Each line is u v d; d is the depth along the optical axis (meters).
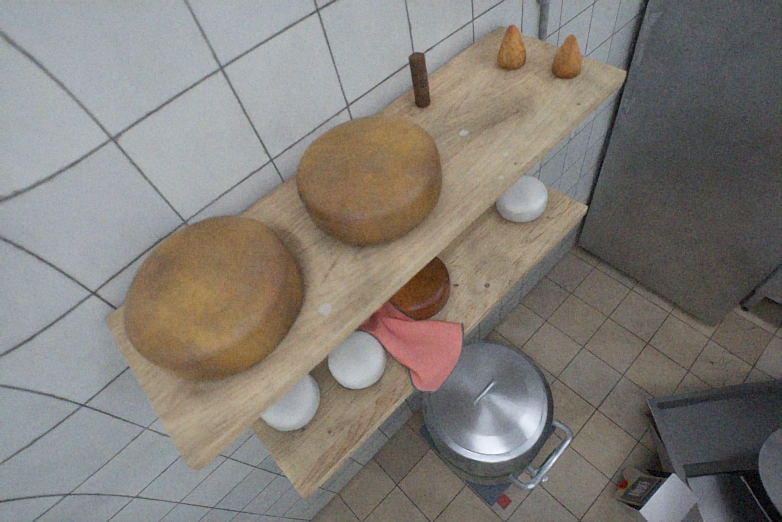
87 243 0.497
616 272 2.104
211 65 0.487
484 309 0.862
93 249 0.506
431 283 0.837
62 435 0.623
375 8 0.600
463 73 0.735
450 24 0.721
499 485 1.534
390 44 0.656
